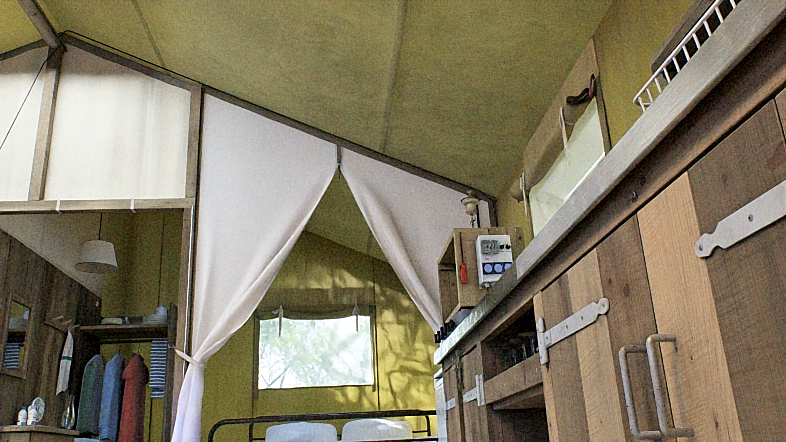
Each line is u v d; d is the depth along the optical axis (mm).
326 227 6573
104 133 4651
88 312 6104
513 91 3443
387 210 4521
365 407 6451
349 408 6437
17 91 4678
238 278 4335
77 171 4545
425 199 4601
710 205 817
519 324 2173
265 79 4288
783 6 633
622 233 1068
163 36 4300
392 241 4415
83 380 5760
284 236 4429
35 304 5101
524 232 3969
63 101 4709
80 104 4713
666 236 926
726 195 783
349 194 5528
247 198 4506
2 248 4612
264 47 3905
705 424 838
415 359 6635
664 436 943
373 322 6717
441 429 3138
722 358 798
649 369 985
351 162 4648
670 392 924
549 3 2798
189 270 4276
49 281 5359
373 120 4263
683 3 2139
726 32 724
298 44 3739
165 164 4621
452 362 2662
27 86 4691
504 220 4418
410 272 4351
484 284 3597
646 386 995
